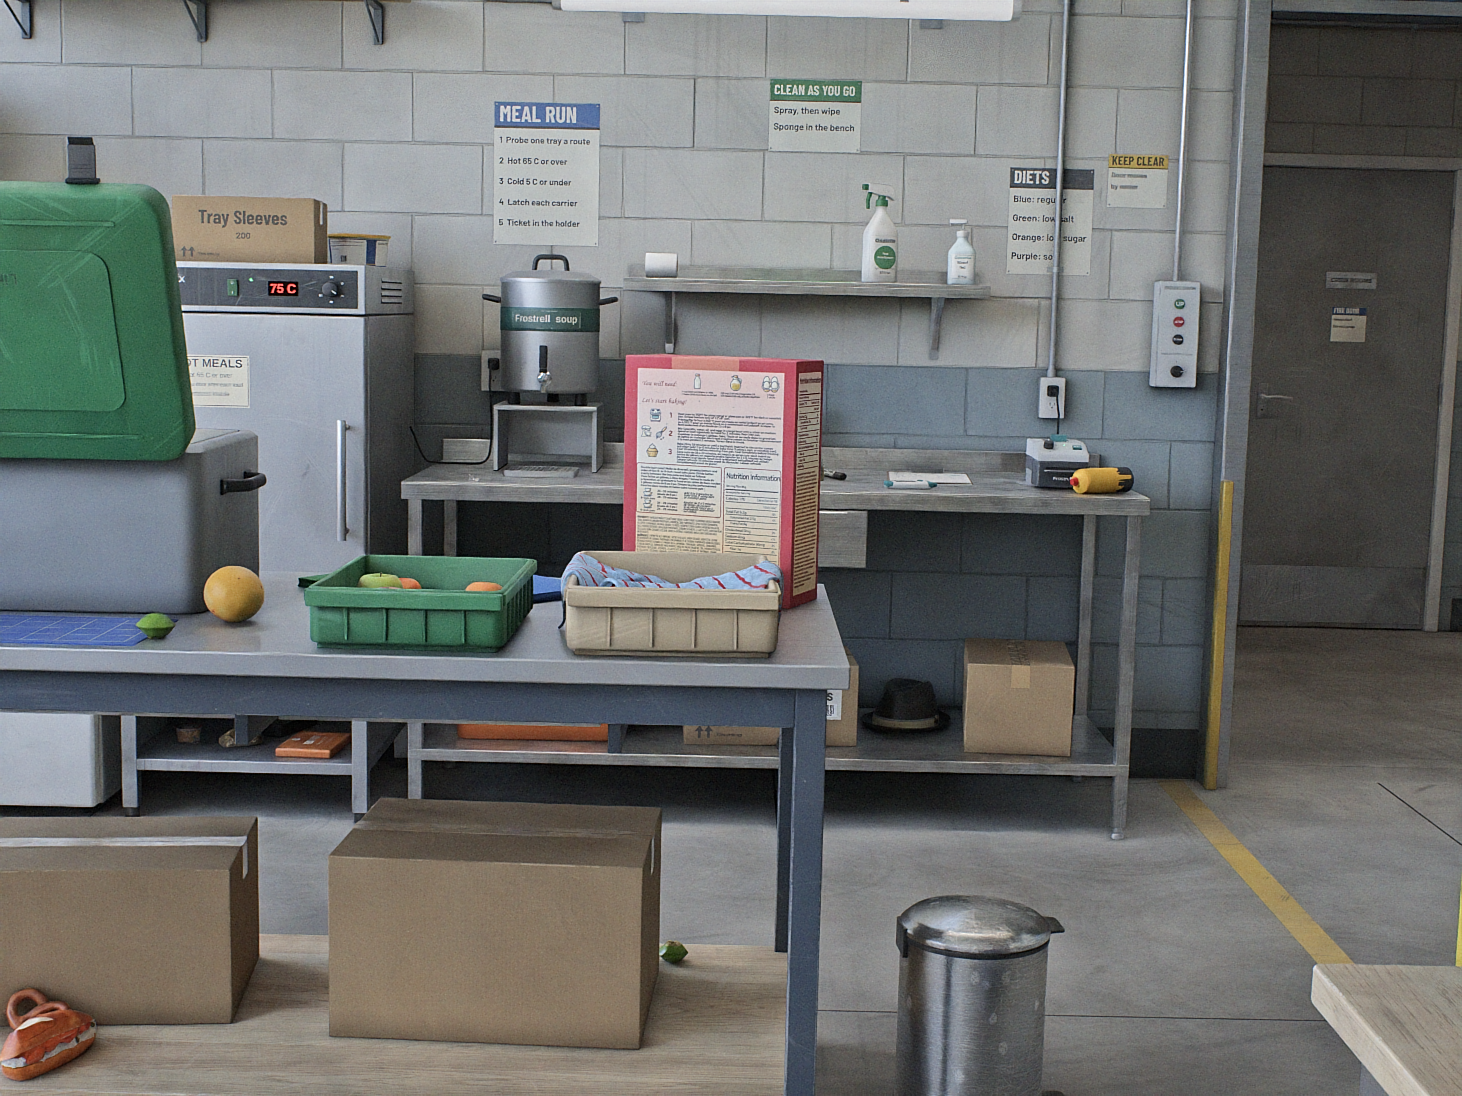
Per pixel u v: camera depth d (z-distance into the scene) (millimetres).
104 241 2681
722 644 2687
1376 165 8099
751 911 4276
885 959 3979
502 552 5513
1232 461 5379
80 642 2687
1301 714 6542
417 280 5412
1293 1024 3658
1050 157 5362
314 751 4931
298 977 3275
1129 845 4876
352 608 2680
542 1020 2992
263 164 5371
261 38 5325
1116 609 5530
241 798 5131
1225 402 5357
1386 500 8299
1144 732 5576
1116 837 4930
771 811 5129
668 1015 3141
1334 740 6147
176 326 2762
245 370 4694
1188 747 5582
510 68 5334
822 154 5363
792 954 2743
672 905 4305
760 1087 2859
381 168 5371
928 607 5530
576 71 5335
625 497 3249
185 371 2816
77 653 2658
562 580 2827
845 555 4807
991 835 4942
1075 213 5381
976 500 4782
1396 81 8064
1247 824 5103
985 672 4972
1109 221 5385
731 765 4903
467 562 3024
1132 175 5367
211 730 5226
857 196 5378
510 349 5091
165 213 2693
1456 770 5770
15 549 2932
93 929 3012
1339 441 8266
